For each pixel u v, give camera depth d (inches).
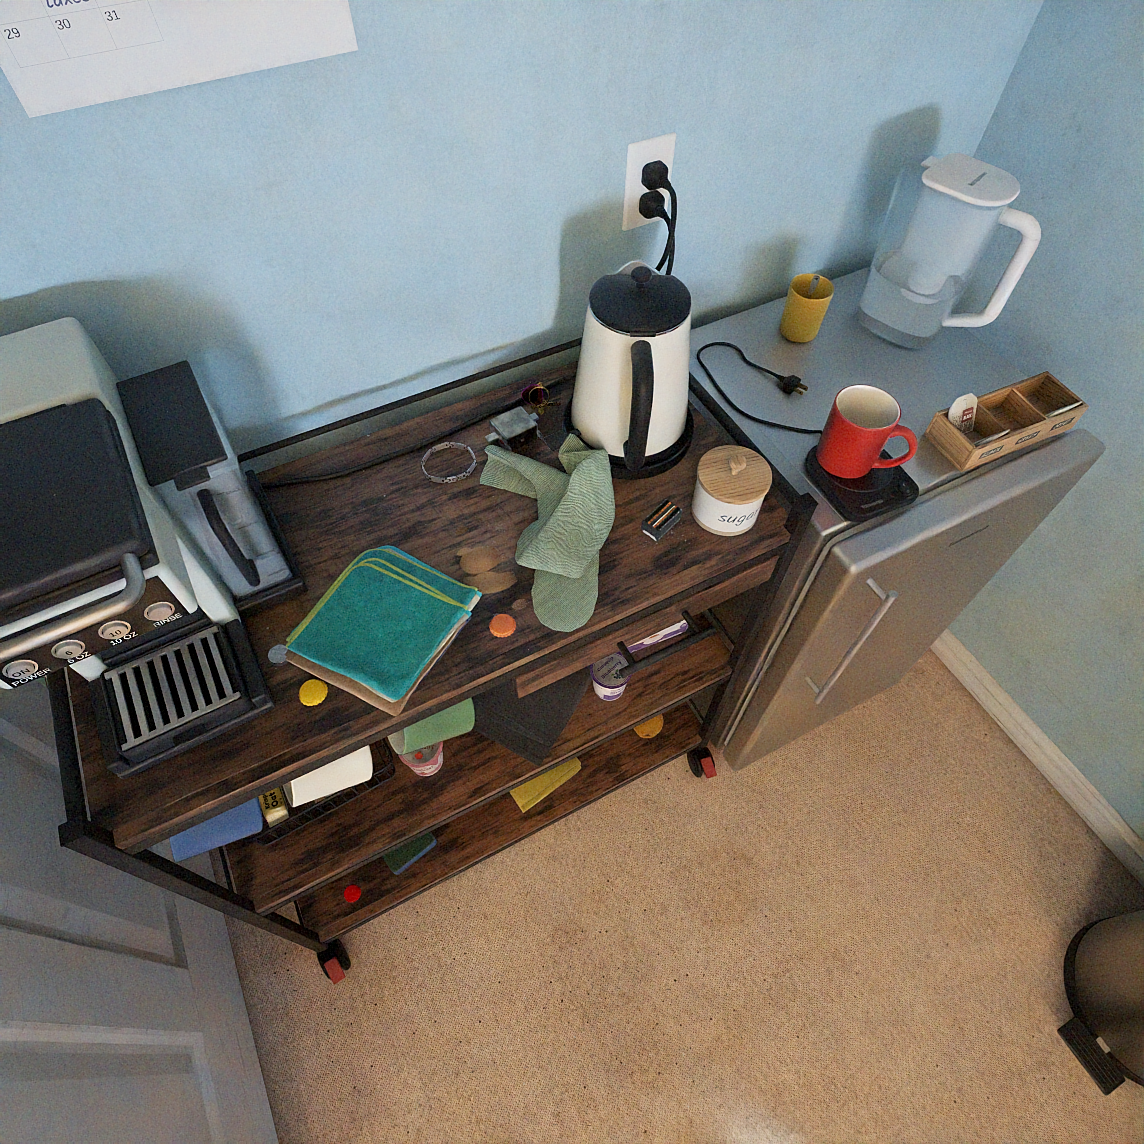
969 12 39.72
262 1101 49.71
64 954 35.09
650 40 32.63
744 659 48.24
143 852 30.38
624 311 32.32
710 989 55.00
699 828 61.50
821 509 38.31
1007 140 46.34
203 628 31.16
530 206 36.04
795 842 60.90
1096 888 58.99
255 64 26.20
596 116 34.13
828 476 38.50
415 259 35.28
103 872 42.21
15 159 25.31
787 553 37.71
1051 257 46.72
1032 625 59.47
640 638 37.00
